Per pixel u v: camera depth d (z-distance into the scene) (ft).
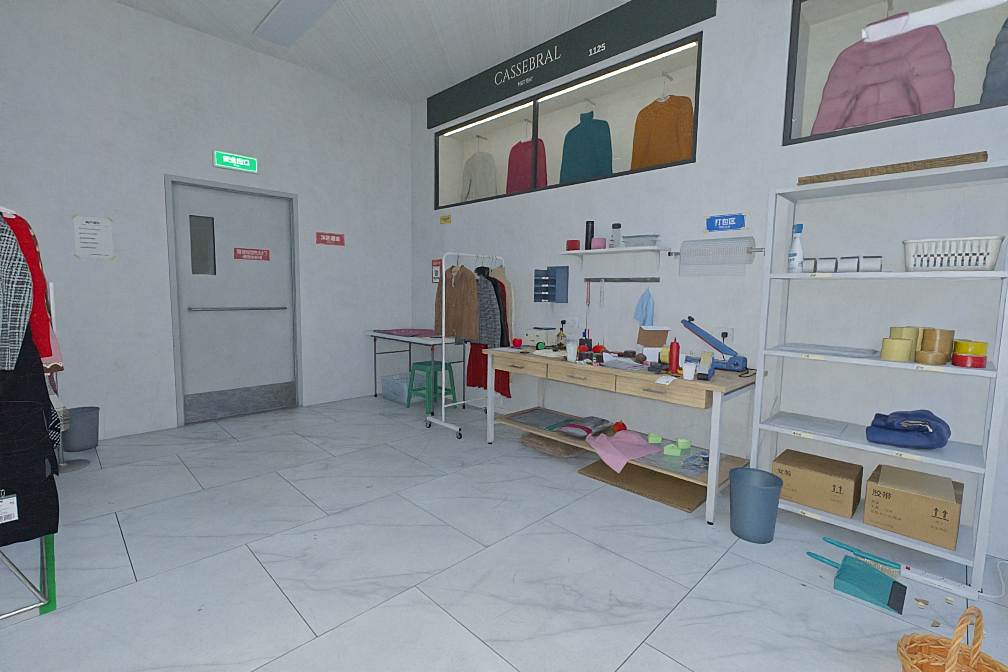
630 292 11.187
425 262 17.103
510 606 5.774
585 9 11.175
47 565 6.451
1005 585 6.359
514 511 8.248
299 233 14.692
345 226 15.755
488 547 7.085
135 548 6.903
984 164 5.958
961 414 7.225
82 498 8.472
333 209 15.411
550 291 12.943
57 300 10.884
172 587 6.030
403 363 17.852
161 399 12.471
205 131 12.694
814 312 8.531
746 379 8.182
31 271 5.967
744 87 9.149
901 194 7.578
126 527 7.492
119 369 11.793
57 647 5.008
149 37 11.690
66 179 10.828
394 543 7.153
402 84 15.465
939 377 7.380
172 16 11.752
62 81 10.652
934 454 6.624
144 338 12.105
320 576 6.309
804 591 6.160
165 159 12.118
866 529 7.052
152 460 10.348
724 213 9.551
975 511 7.060
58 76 10.600
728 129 9.403
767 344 9.119
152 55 11.760
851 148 8.007
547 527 7.711
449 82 15.256
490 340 12.676
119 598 5.803
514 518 7.996
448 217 15.974
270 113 13.815
